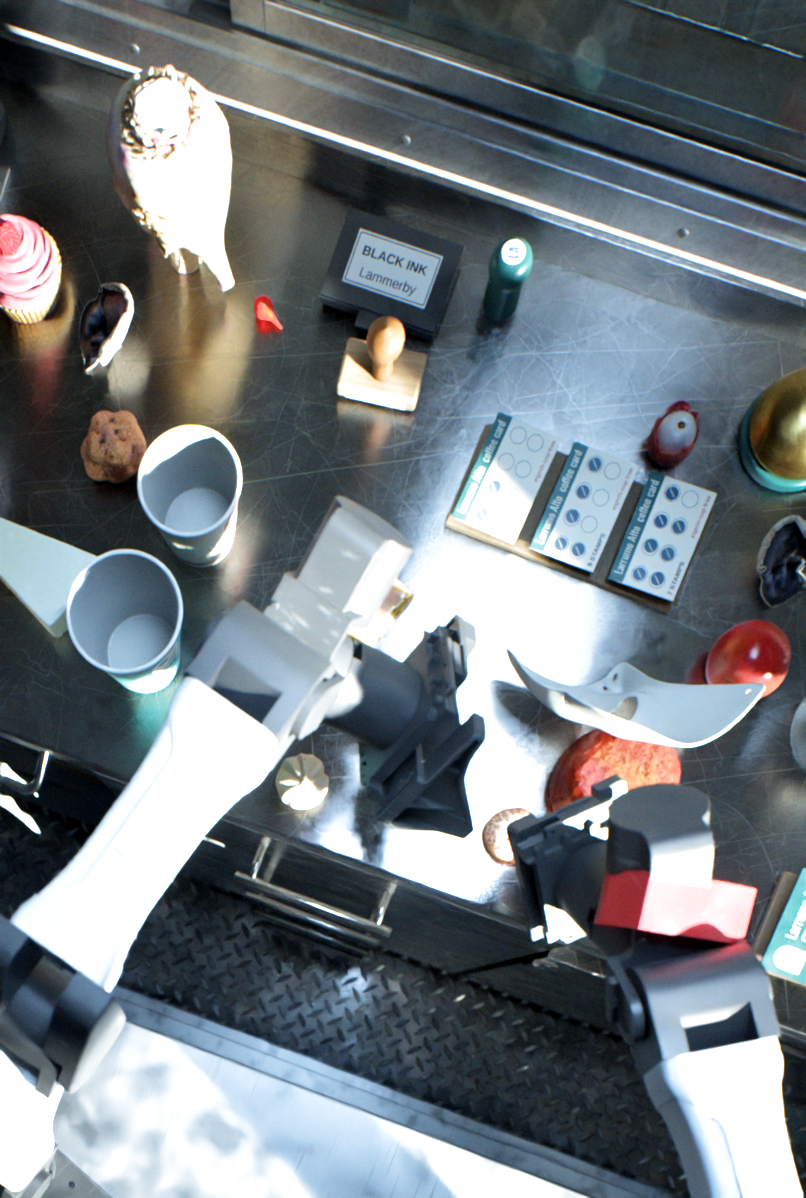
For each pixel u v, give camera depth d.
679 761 0.903
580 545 0.869
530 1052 1.840
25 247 0.849
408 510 0.899
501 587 0.900
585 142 0.770
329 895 1.275
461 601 0.904
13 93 0.890
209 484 0.892
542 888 0.767
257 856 1.058
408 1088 1.866
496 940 1.109
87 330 0.898
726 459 0.873
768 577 0.861
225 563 0.918
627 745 0.849
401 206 0.866
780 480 0.859
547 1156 1.721
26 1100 0.759
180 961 1.877
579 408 0.878
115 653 0.923
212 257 0.843
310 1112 1.032
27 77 0.878
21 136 0.893
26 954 0.649
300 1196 1.043
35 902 0.631
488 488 0.870
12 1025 0.691
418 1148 1.027
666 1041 0.629
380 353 0.829
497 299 0.837
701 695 0.843
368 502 0.902
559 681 0.904
